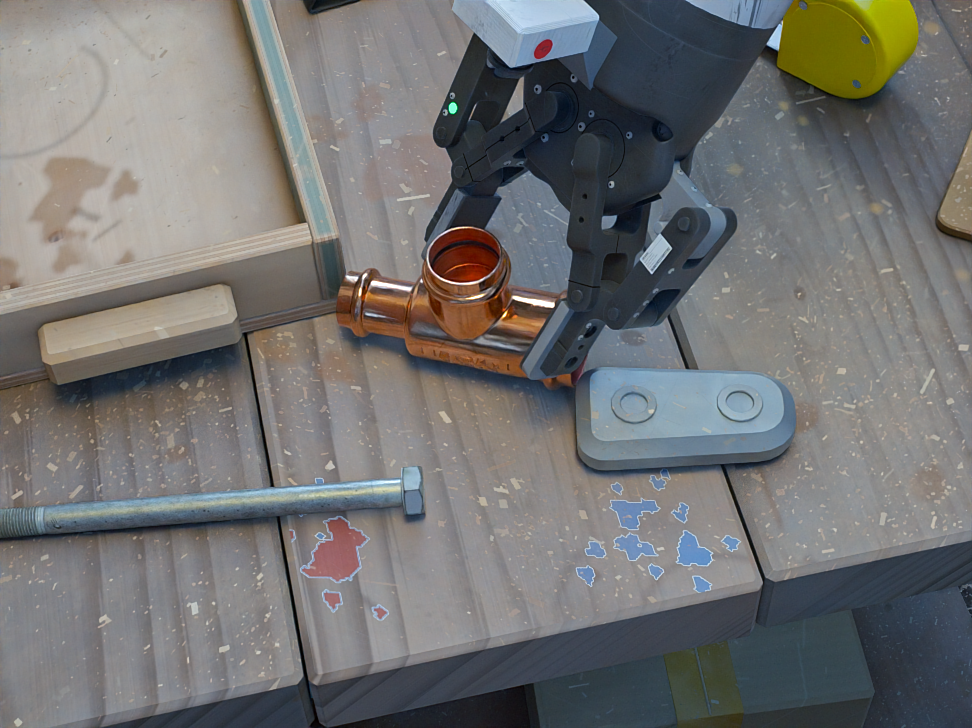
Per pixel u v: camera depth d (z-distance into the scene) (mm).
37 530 700
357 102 848
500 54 585
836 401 736
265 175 808
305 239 731
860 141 822
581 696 1246
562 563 694
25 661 675
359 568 696
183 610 686
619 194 657
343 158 827
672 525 703
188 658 674
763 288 773
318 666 671
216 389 748
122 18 873
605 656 705
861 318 762
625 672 1256
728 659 1259
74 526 699
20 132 829
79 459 729
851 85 825
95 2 881
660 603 684
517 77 704
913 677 1389
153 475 724
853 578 703
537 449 727
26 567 699
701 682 1249
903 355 749
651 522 704
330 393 747
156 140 823
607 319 663
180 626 682
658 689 1248
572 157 670
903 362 747
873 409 733
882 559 695
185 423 738
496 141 688
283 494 699
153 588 692
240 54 856
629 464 709
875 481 713
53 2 881
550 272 782
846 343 754
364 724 1378
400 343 761
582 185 660
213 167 812
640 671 1256
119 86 845
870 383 741
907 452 720
